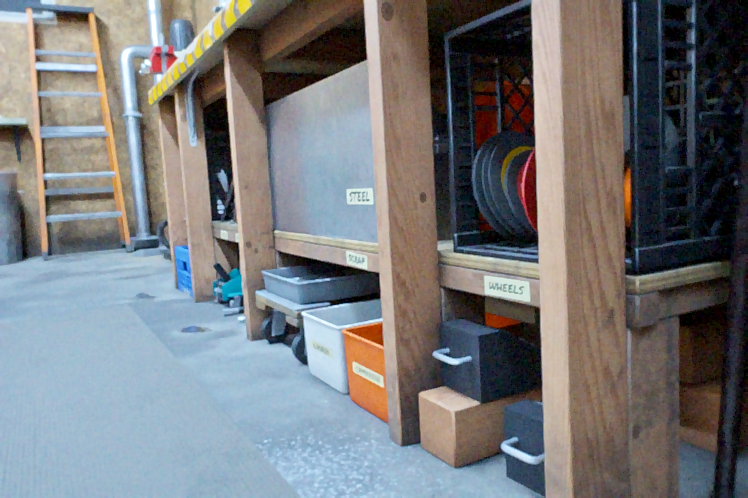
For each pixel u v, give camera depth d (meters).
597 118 0.592
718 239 0.684
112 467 0.906
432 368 0.942
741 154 0.616
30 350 1.652
